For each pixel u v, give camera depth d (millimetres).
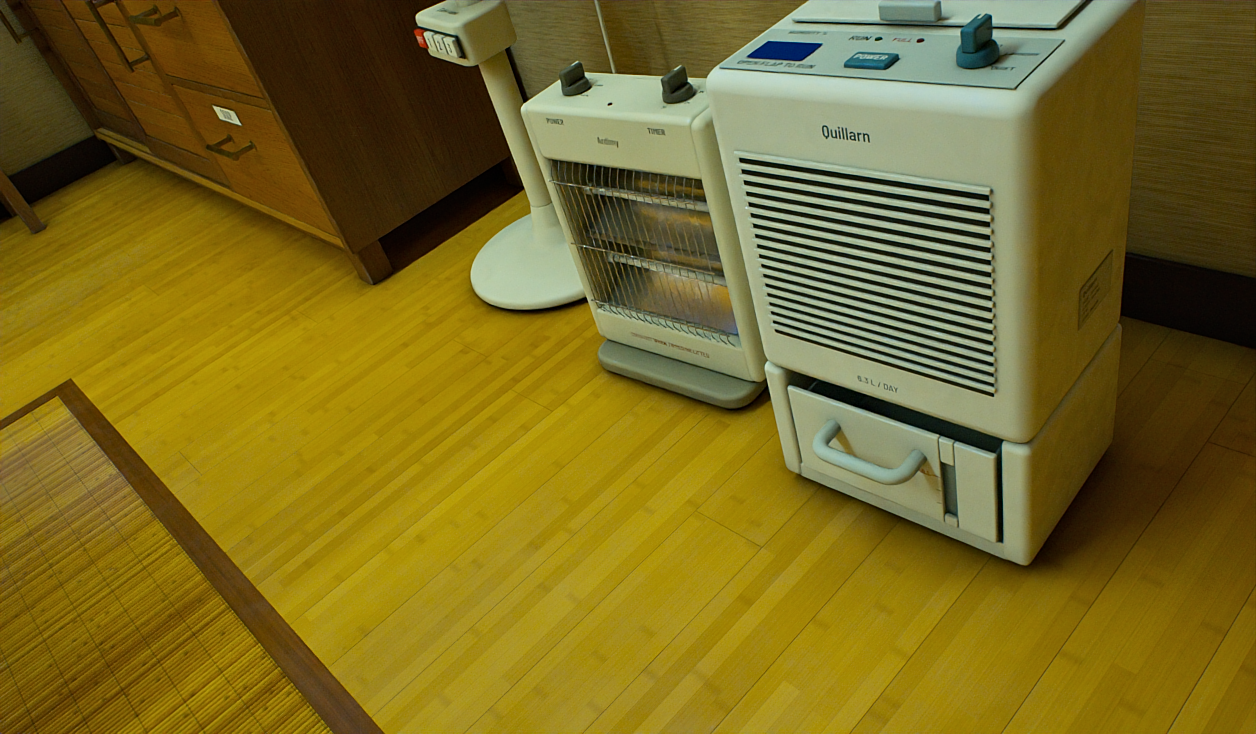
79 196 2471
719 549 964
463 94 1614
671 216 1092
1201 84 868
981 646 804
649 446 1115
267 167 1609
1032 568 849
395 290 1593
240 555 1160
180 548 1202
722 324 1108
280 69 1392
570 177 1121
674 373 1163
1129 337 1044
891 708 782
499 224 1683
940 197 642
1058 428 777
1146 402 965
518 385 1283
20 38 2330
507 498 1111
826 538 938
